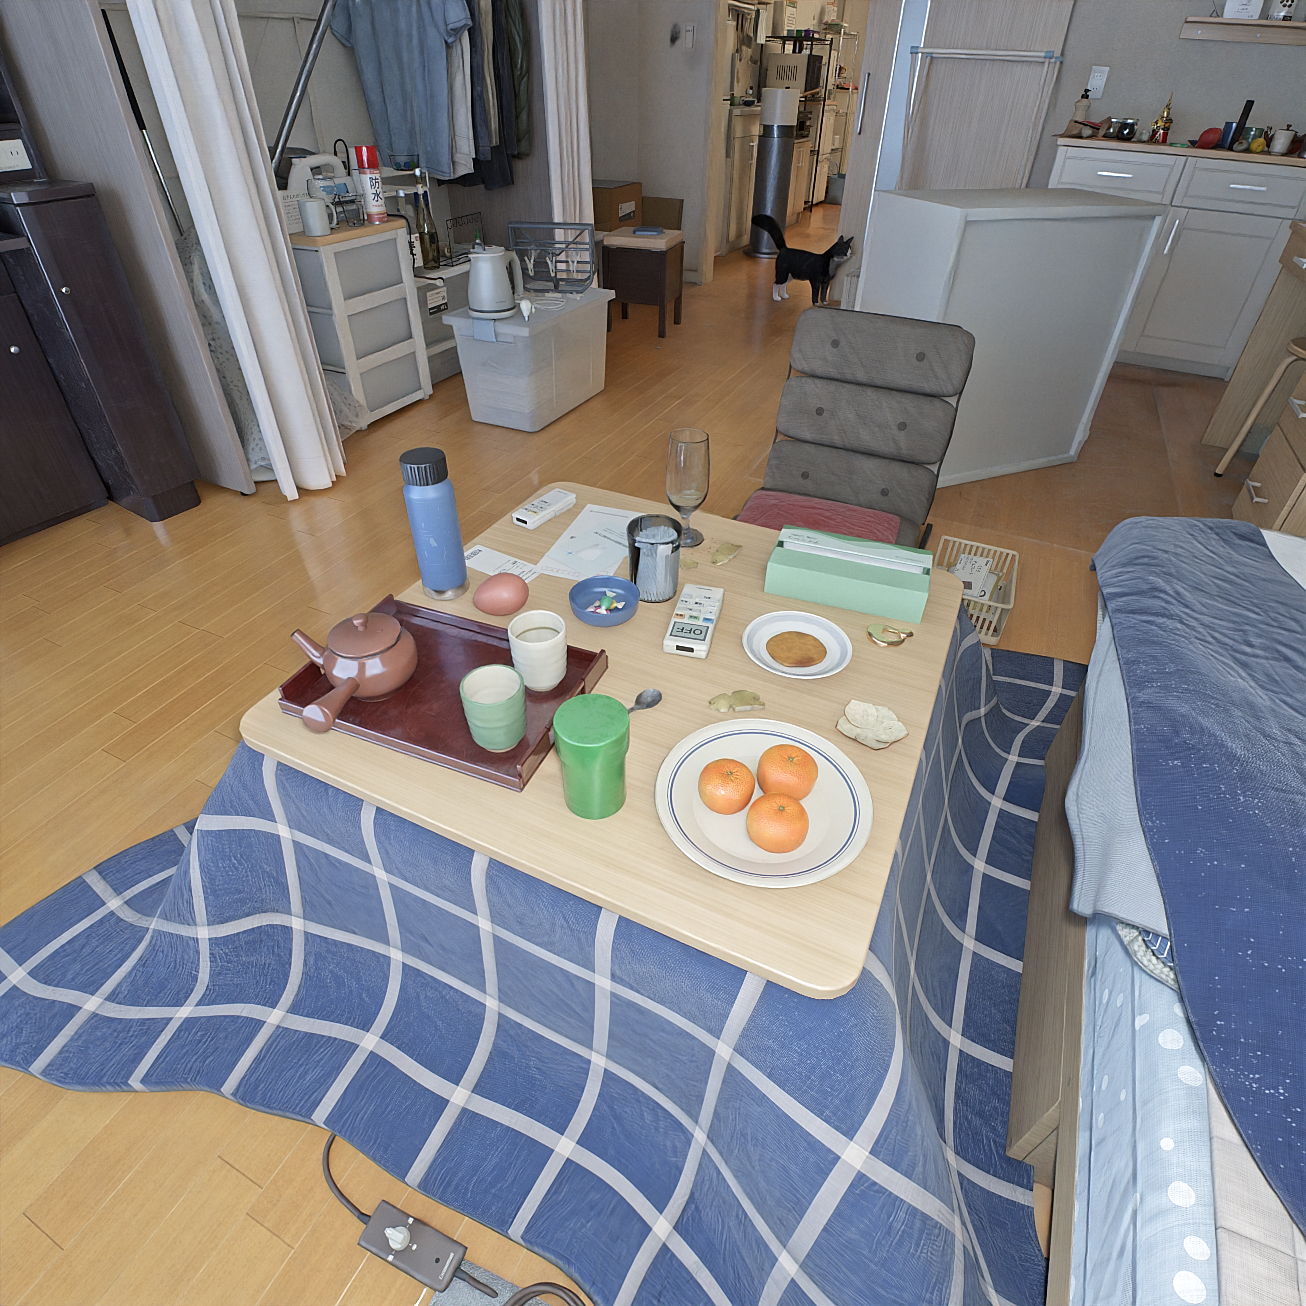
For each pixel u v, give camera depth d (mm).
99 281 1679
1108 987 685
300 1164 841
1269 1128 459
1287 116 2917
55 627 1643
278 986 964
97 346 1726
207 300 1873
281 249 1840
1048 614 1740
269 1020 939
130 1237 778
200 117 1598
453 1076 891
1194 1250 453
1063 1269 581
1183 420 2777
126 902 1067
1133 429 2686
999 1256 746
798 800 763
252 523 2026
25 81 1614
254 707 883
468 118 2602
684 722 875
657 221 4243
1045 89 3182
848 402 1931
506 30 2628
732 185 4764
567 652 954
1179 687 627
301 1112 852
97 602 1722
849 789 771
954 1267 638
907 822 821
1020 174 3116
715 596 1042
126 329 1764
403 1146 831
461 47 2482
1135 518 911
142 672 1525
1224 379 3184
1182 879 521
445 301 2819
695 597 1040
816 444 2019
